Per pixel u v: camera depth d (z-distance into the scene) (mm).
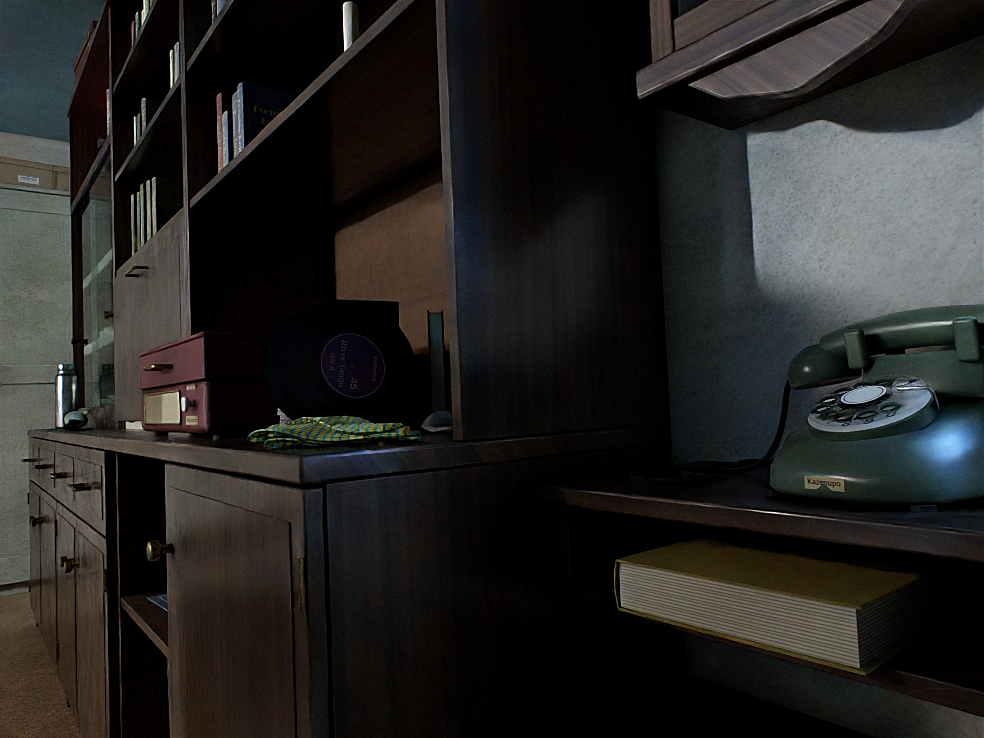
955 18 577
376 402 875
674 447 880
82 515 1602
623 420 809
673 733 662
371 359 888
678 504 544
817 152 731
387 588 613
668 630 833
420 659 629
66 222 3551
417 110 1025
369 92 959
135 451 1104
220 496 757
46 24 2771
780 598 475
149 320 1756
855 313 701
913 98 658
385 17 795
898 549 417
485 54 719
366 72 901
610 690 769
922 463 456
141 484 1377
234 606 716
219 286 1492
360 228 1503
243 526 691
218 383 1006
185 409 1019
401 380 903
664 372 859
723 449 823
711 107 737
